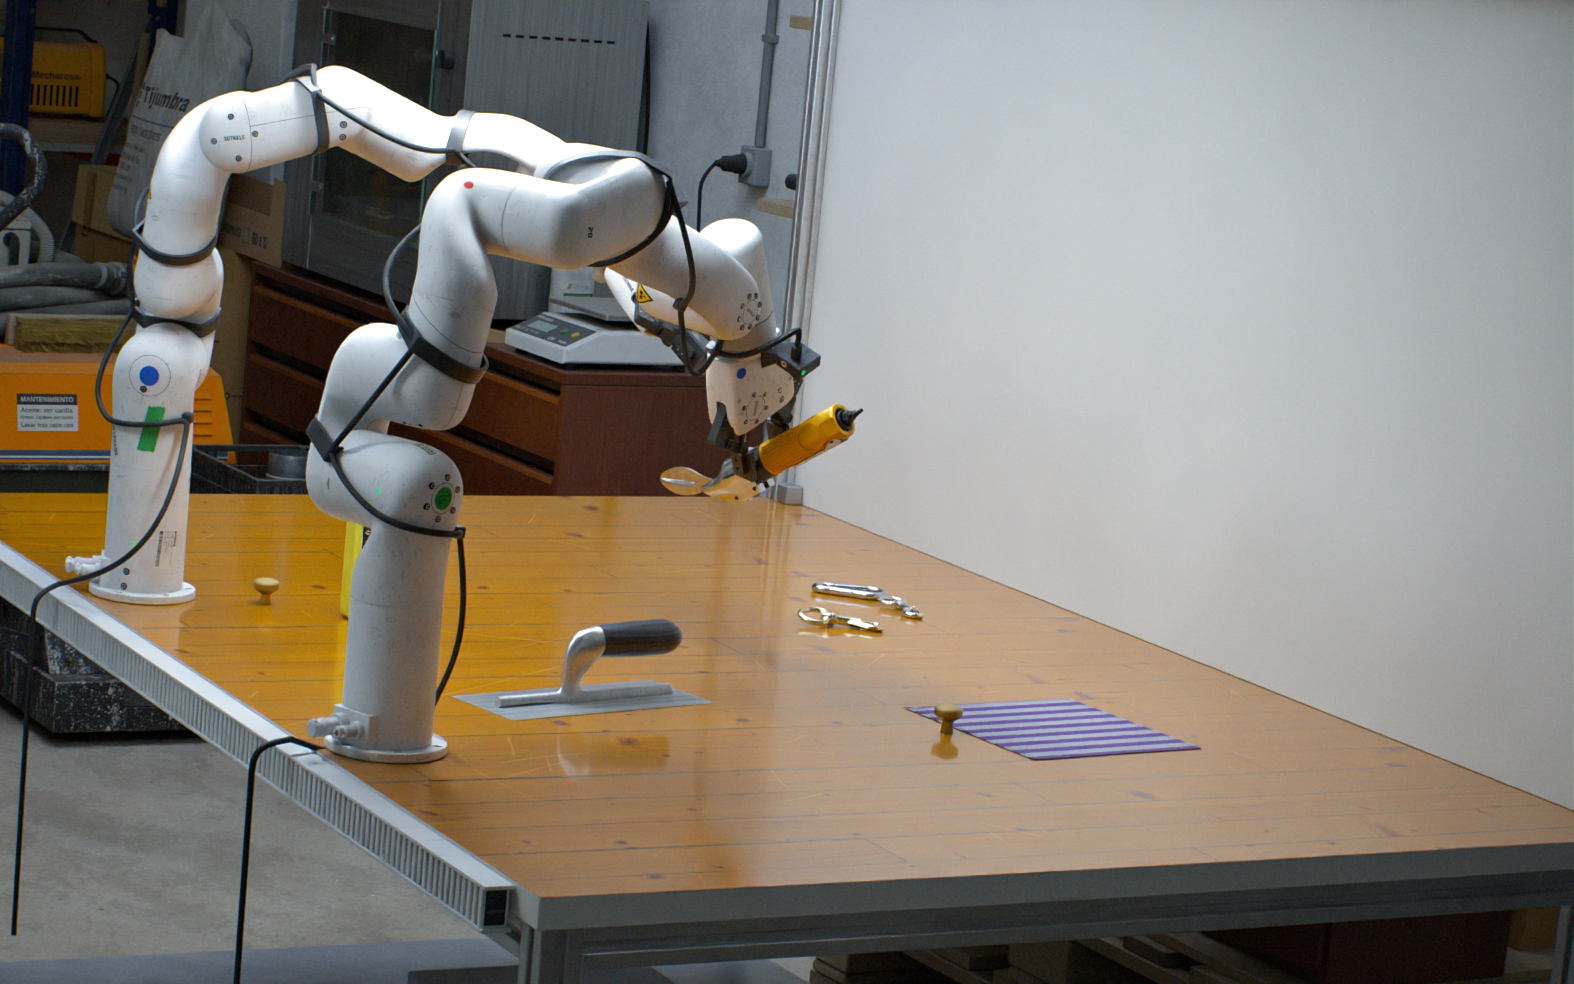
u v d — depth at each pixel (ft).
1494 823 13.267
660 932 11.443
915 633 15.610
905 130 17.625
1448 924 16.376
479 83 25.358
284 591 15.197
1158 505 15.842
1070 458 16.417
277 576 15.480
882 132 17.805
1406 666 14.407
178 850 22.048
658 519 17.660
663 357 24.522
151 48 33.073
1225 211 15.439
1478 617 14.039
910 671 14.859
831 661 14.901
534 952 11.291
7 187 32.584
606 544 16.905
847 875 11.766
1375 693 14.570
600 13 25.713
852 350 18.036
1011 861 12.126
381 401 12.626
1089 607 16.284
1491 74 13.985
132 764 23.902
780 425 14.415
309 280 27.569
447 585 15.643
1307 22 14.963
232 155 14.265
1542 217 13.735
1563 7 13.633
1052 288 16.546
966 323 17.156
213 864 21.832
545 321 24.766
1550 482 13.691
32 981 16.829
